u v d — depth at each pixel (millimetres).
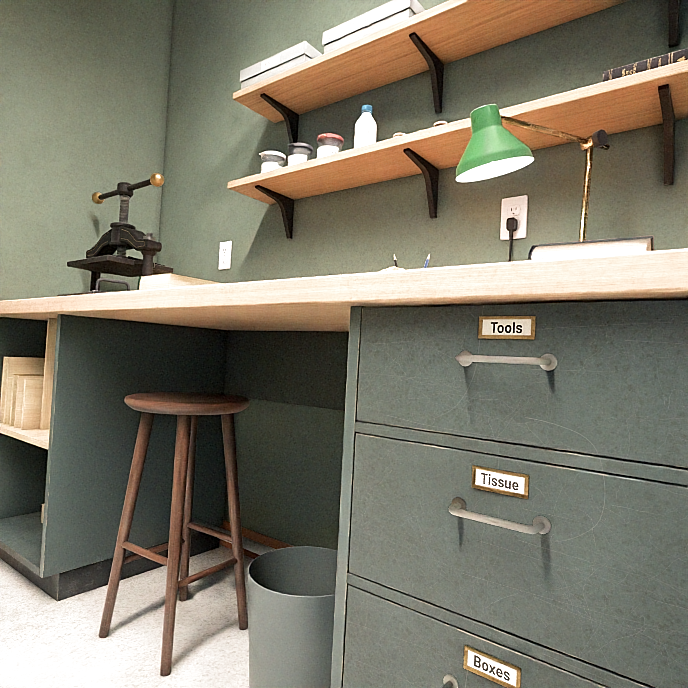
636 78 997
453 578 684
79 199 2089
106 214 2181
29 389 1696
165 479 1750
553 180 1287
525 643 622
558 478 609
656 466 549
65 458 1482
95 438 1551
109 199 2190
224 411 1275
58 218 2025
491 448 661
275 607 983
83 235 2105
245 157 2030
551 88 1303
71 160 2060
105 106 2166
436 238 1483
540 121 1166
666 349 549
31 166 1943
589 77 1248
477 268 645
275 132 1931
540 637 611
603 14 1236
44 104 1974
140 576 1676
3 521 1815
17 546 1600
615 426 575
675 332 545
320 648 981
